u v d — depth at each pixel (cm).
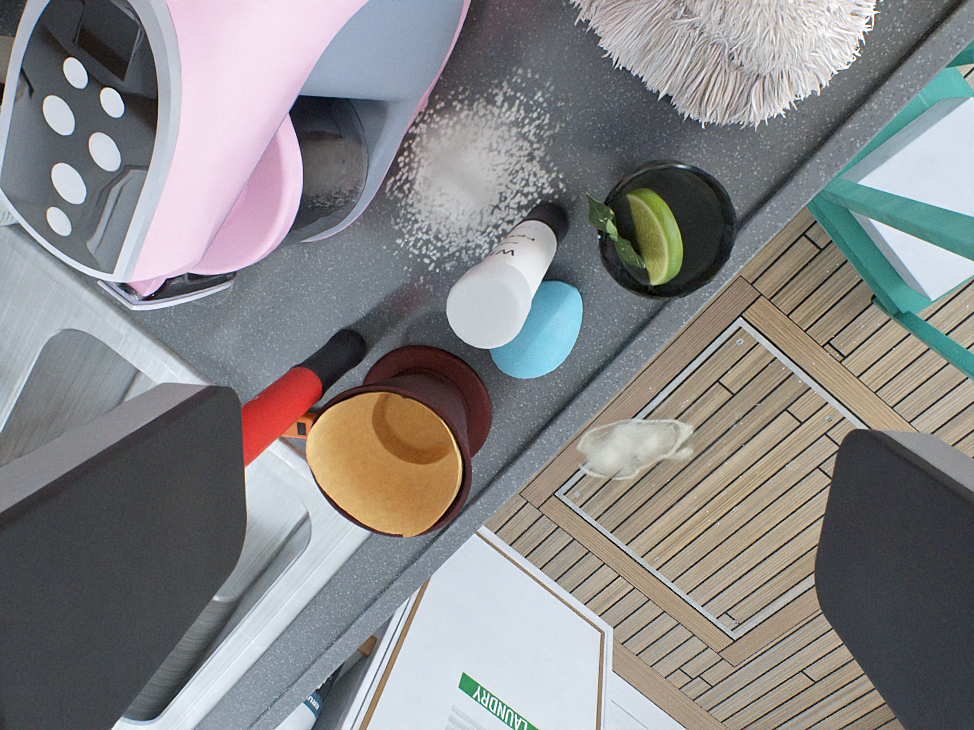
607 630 169.3
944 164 99.4
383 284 52.0
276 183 32.7
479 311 26.3
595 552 164.8
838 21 32.7
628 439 152.3
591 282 48.7
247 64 23.8
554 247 38.4
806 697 167.9
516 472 53.8
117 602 5.3
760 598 160.4
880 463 6.4
